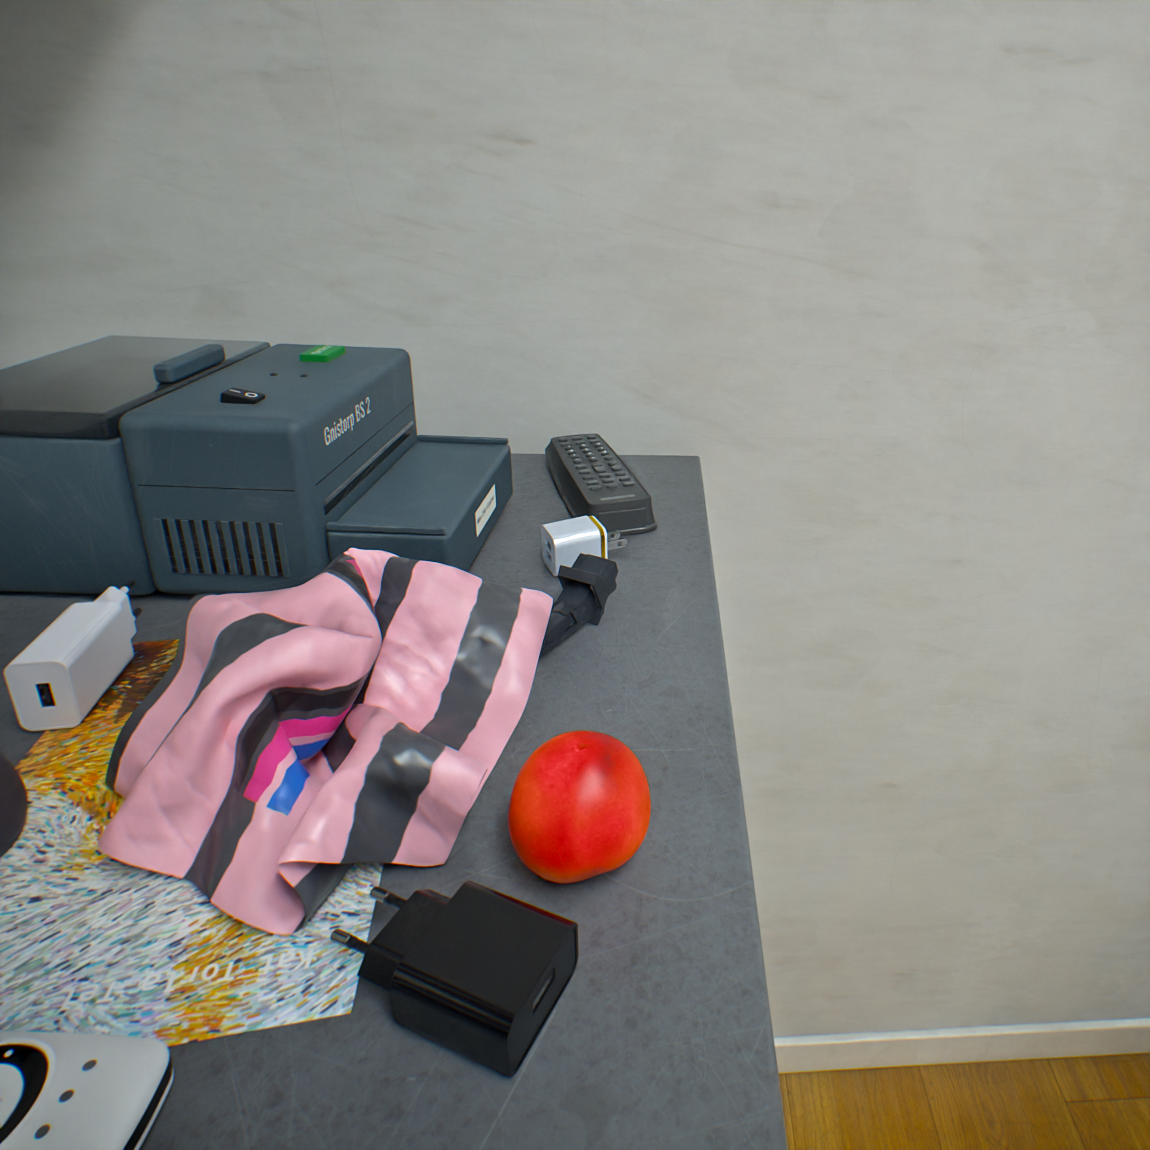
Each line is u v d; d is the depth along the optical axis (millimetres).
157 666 432
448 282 711
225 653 327
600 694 429
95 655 398
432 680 414
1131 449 821
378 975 267
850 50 672
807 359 761
